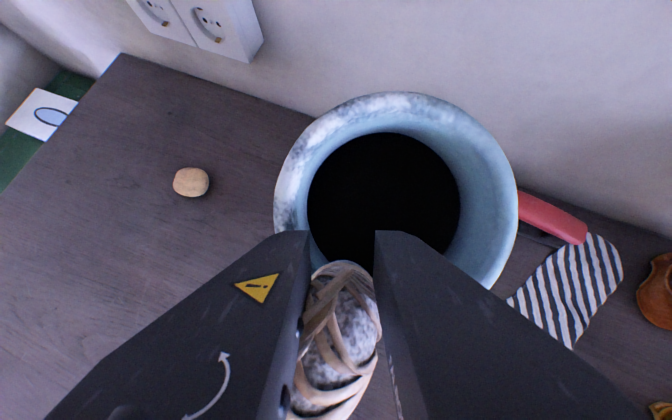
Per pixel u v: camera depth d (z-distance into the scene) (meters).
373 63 0.296
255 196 0.405
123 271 0.378
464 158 0.144
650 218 0.345
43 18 0.522
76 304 0.366
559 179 0.347
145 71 0.493
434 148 0.167
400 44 0.261
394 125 0.155
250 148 0.432
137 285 0.371
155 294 0.366
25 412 0.328
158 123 0.455
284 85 0.402
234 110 0.457
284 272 0.073
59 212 0.411
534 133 0.294
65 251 0.391
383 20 0.245
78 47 0.582
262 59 0.367
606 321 0.332
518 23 0.204
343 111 0.132
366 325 0.087
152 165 0.430
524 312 0.337
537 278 0.349
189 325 0.056
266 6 0.284
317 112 0.434
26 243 0.397
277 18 0.292
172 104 0.467
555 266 0.352
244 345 0.050
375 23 0.251
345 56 0.303
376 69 0.302
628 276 0.347
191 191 0.380
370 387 0.320
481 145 0.127
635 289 0.342
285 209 0.140
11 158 0.670
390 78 0.305
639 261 0.352
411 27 0.241
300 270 0.080
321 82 0.361
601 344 0.324
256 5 0.288
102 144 0.447
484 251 0.135
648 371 0.313
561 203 0.381
